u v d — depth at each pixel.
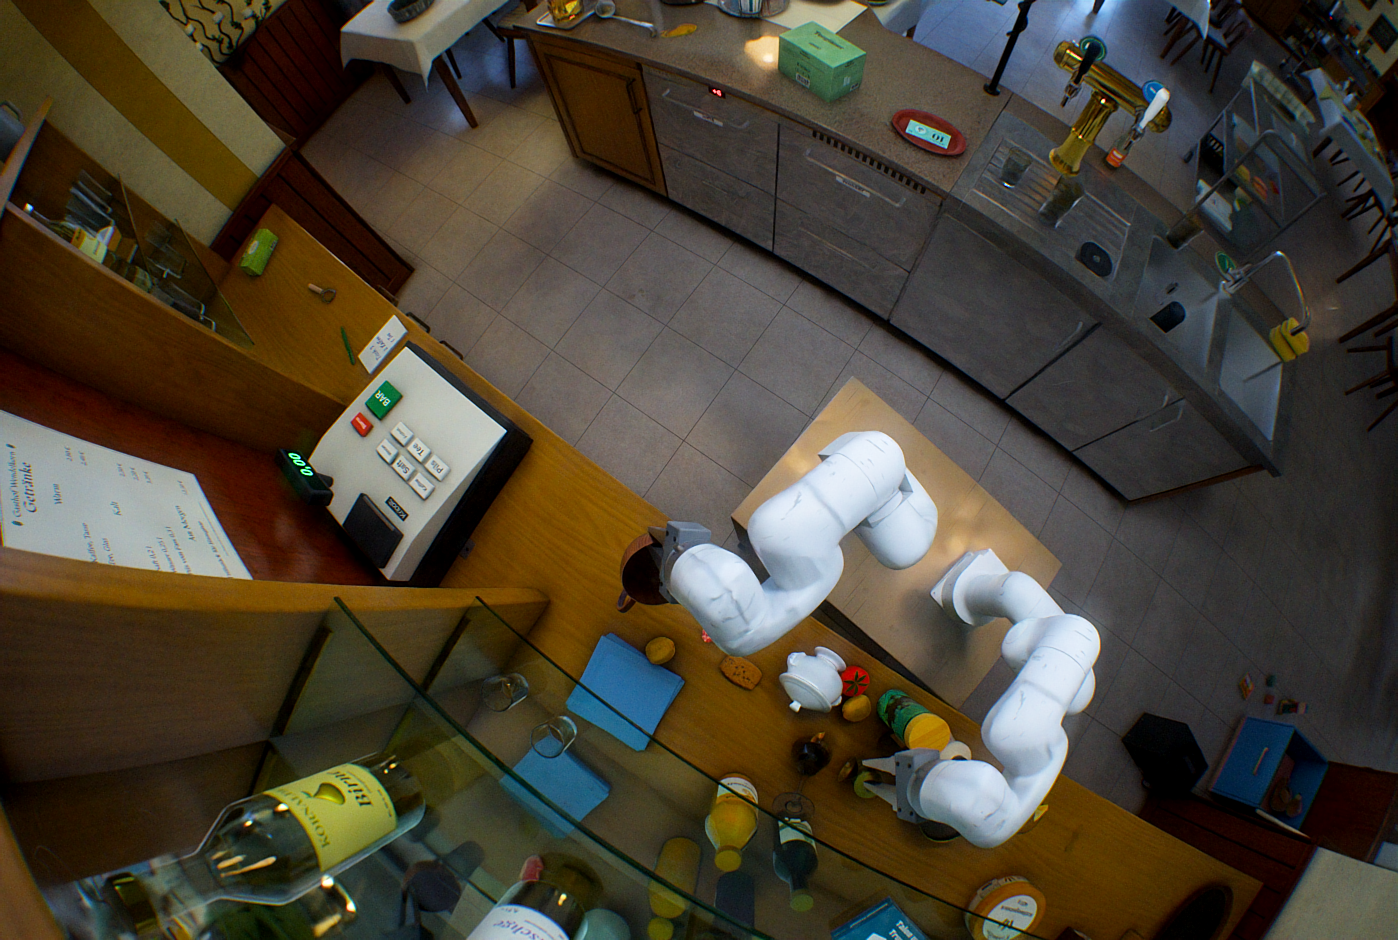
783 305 2.097
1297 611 1.672
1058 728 0.496
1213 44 2.052
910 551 0.651
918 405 1.990
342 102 2.637
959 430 1.963
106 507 0.357
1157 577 1.791
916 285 1.633
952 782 0.485
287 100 2.237
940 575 1.080
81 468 0.340
